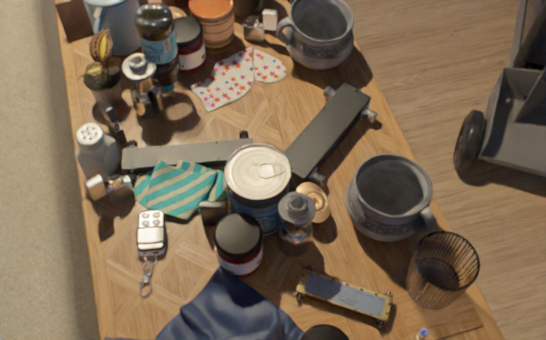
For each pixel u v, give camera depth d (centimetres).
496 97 172.0
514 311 161.0
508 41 213.9
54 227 86.9
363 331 81.1
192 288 84.2
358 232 89.0
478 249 170.6
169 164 93.0
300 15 106.3
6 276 81.0
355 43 109.6
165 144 97.2
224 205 84.9
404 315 82.3
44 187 89.6
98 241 88.2
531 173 184.3
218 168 94.8
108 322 81.7
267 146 83.8
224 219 81.0
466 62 208.4
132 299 83.3
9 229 84.7
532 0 192.0
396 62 208.2
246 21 106.2
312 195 88.2
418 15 220.6
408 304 83.1
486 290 164.1
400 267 86.0
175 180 91.6
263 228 86.5
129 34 102.1
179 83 104.0
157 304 82.9
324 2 103.8
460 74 205.5
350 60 107.1
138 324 81.4
